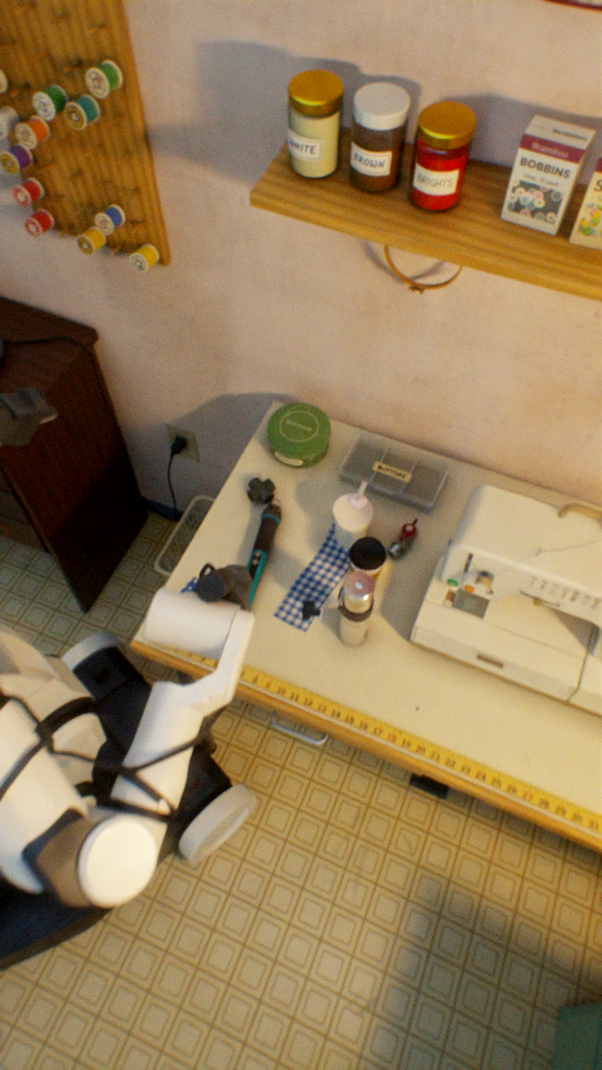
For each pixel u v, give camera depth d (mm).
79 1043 1766
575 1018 1602
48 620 2270
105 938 1862
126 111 1305
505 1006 1797
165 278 1598
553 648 1331
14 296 1858
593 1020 1500
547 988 1815
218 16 1141
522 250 1046
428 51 1062
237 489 1606
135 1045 1762
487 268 1047
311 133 1064
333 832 1973
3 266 1785
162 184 1412
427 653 1420
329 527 1558
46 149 1439
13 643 1367
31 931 1718
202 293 1588
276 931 1865
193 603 932
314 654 1419
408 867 1933
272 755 2069
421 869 1931
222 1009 1792
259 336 1619
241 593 1052
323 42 1108
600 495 1593
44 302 1828
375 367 1554
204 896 1902
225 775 1863
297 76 1058
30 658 1433
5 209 1635
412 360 1499
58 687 1378
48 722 1410
